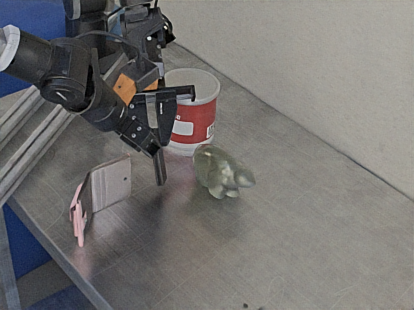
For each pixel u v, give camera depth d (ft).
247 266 3.378
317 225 3.654
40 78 2.755
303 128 4.400
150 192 3.801
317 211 3.748
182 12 5.096
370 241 3.565
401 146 3.856
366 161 4.113
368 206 3.801
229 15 4.687
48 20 5.298
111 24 5.320
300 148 4.221
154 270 3.317
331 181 3.971
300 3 4.130
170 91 3.746
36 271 6.743
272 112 4.530
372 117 3.965
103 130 3.150
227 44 4.806
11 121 4.095
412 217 3.736
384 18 3.667
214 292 3.221
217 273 3.327
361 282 3.314
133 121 3.140
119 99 3.120
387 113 3.864
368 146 4.062
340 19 3.921
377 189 3.929
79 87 2.777
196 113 3.998
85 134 4.203
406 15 3.544
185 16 5.083
